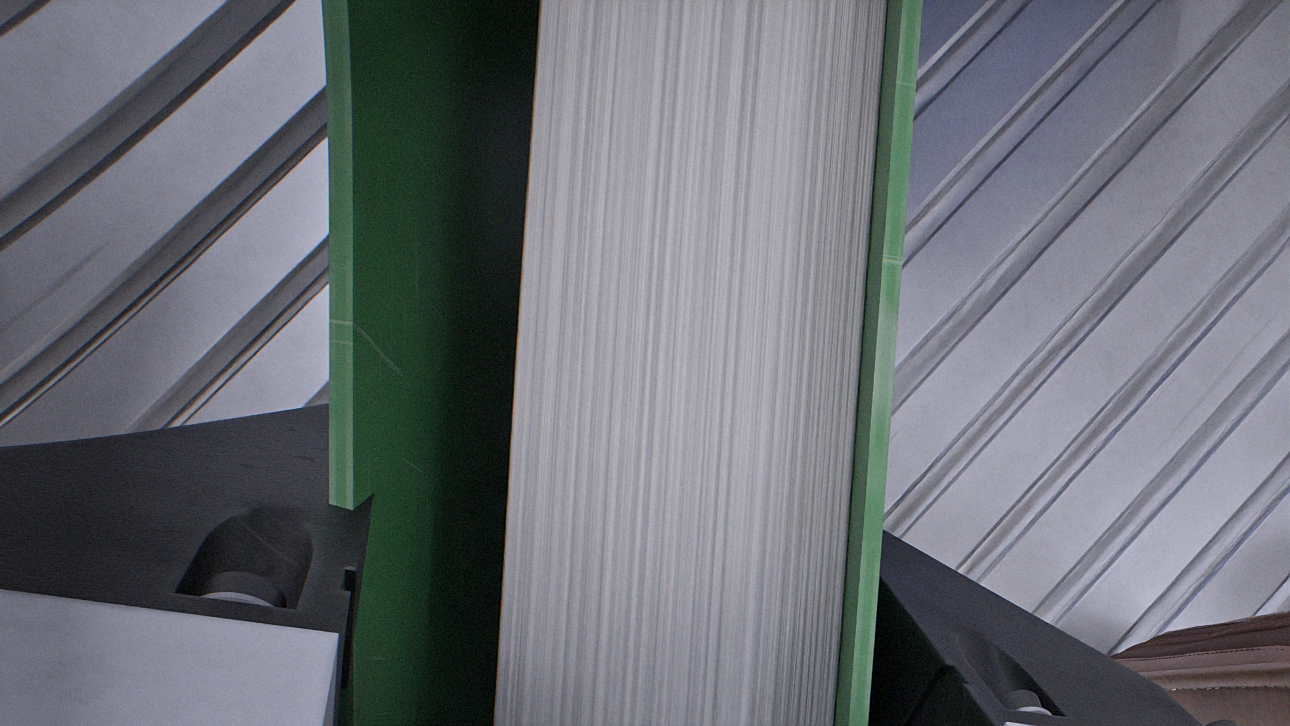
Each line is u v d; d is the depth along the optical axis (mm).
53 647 66
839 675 120
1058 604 414
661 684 116
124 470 90
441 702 129
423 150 118
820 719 120
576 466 113
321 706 71
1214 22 404
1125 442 404
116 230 347
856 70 117
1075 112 396
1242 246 409
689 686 117
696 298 115
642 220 113
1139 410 404
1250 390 424
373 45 102
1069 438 400
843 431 119
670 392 115
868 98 117
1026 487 398
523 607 113
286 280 356
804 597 119
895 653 126
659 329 114
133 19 347
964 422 393
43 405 345
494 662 157
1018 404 409
